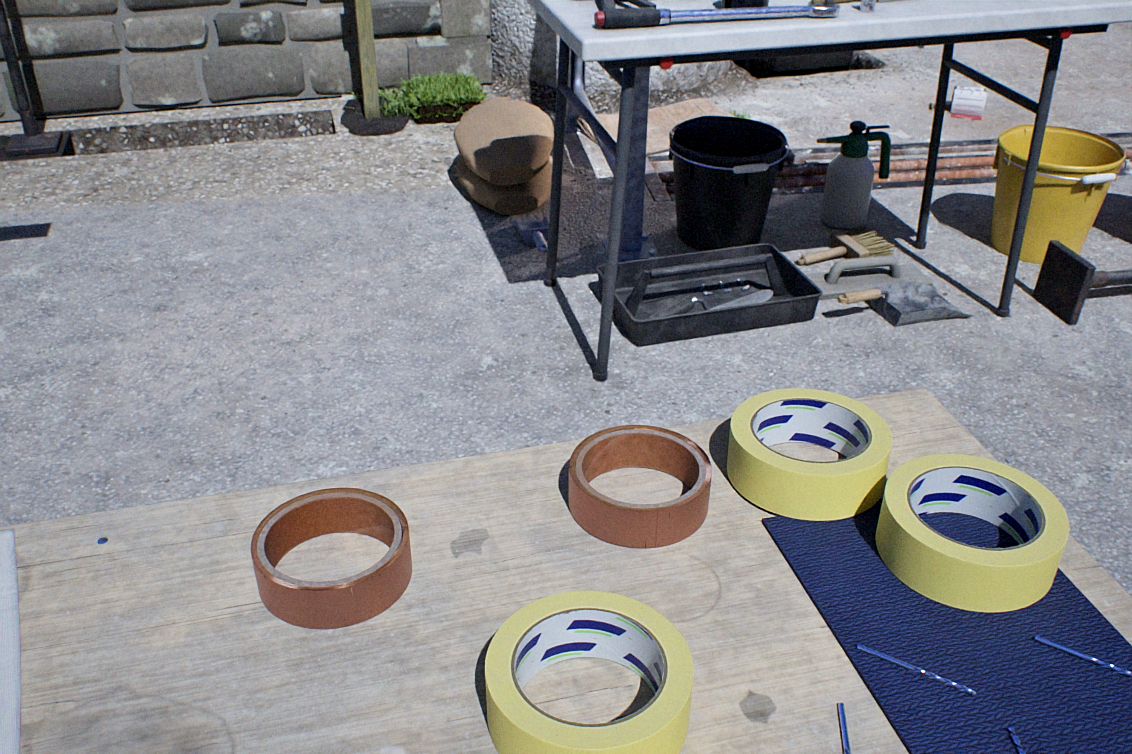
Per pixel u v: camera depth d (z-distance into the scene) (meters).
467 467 0.756
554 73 3.849
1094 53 4.398
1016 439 2.157
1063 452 2.121
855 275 2.708
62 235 2.920
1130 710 0.576
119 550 0.682
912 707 0.577
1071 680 0.593
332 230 2.955
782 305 2.493
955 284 2.709
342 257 2.818
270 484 2.024
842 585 0.654
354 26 3.793
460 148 3.051
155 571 0.666
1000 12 2.044
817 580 0.657
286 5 3.700
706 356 2.415
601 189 3.203
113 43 3.609
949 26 2.029
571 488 0.702
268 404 2.247
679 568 0.671
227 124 3.720
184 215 3.032
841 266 2.647
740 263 2.555
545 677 0.597
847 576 0.661
